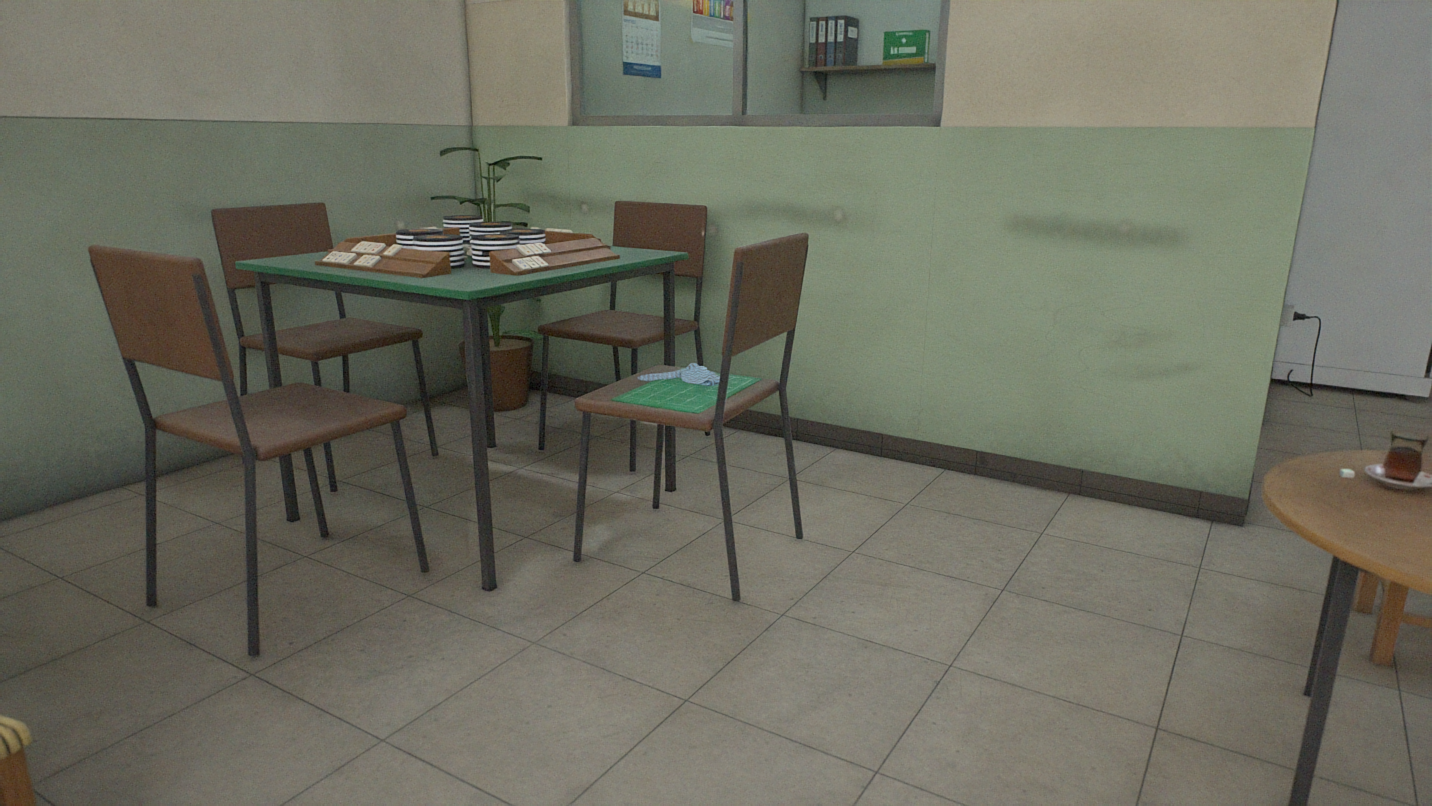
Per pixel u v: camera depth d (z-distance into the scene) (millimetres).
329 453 2795
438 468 3057
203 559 2391
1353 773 1619
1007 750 1672
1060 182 2692
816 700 1815
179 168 2878
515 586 2263
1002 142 2751
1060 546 2512
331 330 2995
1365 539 1366
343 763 1621
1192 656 1982
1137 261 2634
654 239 3271
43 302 2619
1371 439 3442
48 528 2569
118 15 2668
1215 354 2585
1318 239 3982
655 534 2565
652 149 3406
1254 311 2510
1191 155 2502
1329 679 1432
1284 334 4132
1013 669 1927
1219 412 2615
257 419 2058
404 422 3541
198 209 2947
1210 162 2482
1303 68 2330
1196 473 2685
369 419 2094
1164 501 2746
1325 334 4051
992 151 2772
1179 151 2514
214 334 1767
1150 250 2610
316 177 3281
